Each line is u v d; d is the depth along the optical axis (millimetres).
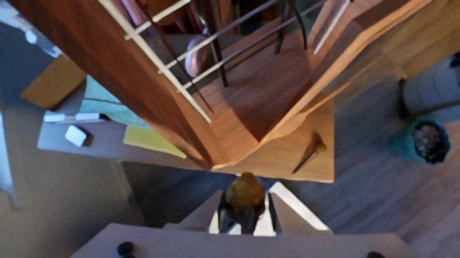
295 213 109
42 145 521
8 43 920
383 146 1321
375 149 1323
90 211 968
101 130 512
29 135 835
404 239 1173
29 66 1021
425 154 1013
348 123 1380
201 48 445
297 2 1159
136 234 71
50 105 522
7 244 533
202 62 484
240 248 64
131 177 1436
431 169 1250
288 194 591
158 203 1378
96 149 502
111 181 1266
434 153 968
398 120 1349
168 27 661
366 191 1270
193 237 70
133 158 487
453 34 1454
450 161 1244
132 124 500
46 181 811
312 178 440
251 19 1505
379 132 1345
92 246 62
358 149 1335
